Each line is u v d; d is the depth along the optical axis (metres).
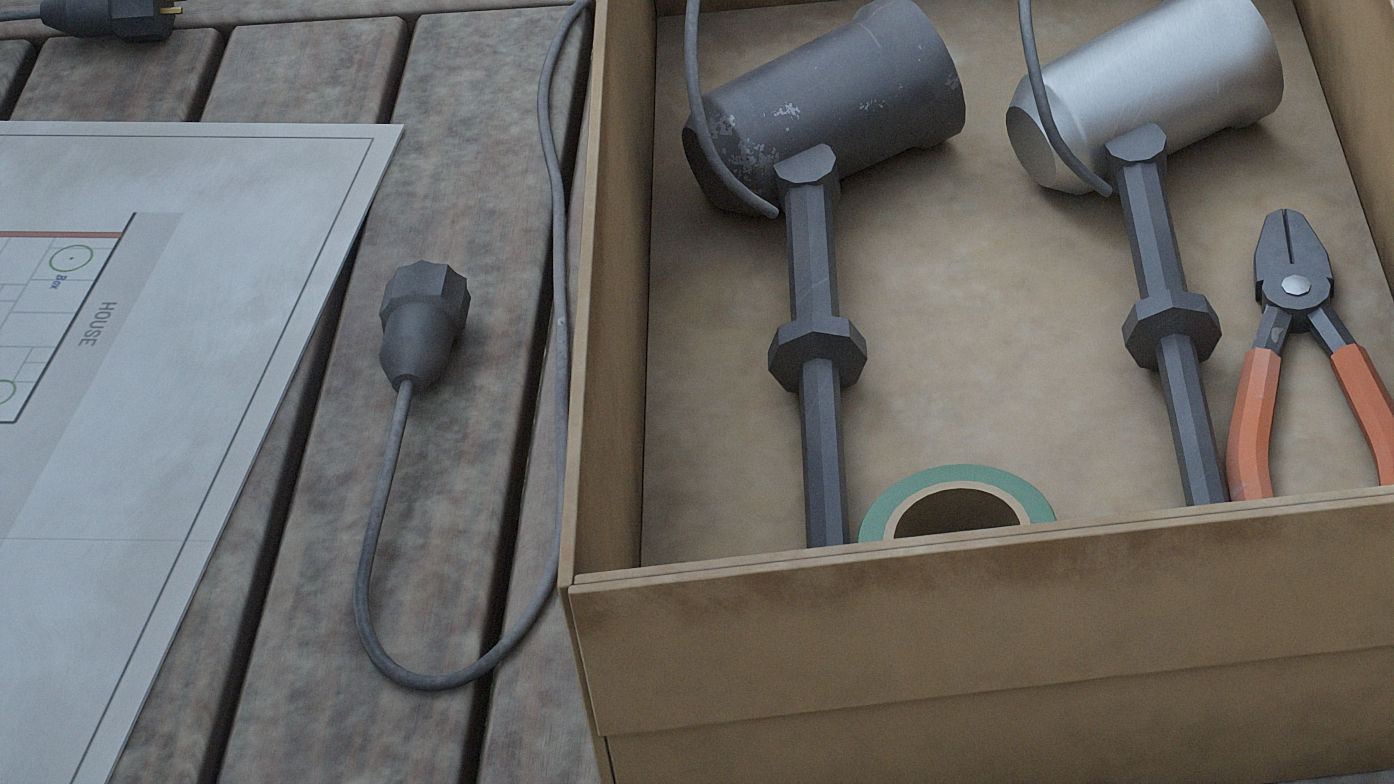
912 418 0.809
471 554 0.774
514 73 0.979
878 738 0.663
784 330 0.804
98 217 0.910
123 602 0.759
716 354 0.837
